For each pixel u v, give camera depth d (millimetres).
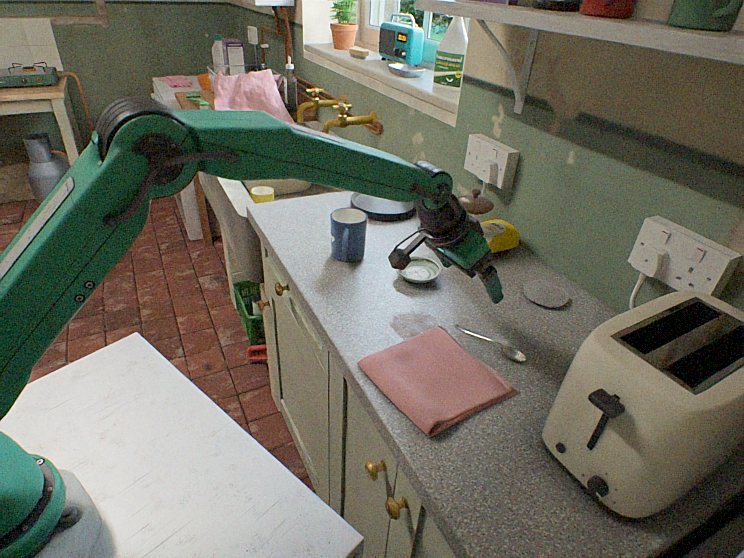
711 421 452
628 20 634
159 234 2918
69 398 746
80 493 567
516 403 693
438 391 698
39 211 405
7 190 3155
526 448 627
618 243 876
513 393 708
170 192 402
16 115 2960
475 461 606
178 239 2879
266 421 1760
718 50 473
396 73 1500
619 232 869
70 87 3015
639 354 507
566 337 829
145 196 384
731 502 655
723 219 702
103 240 383
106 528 578
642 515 531
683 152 733
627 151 819
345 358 756
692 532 628
